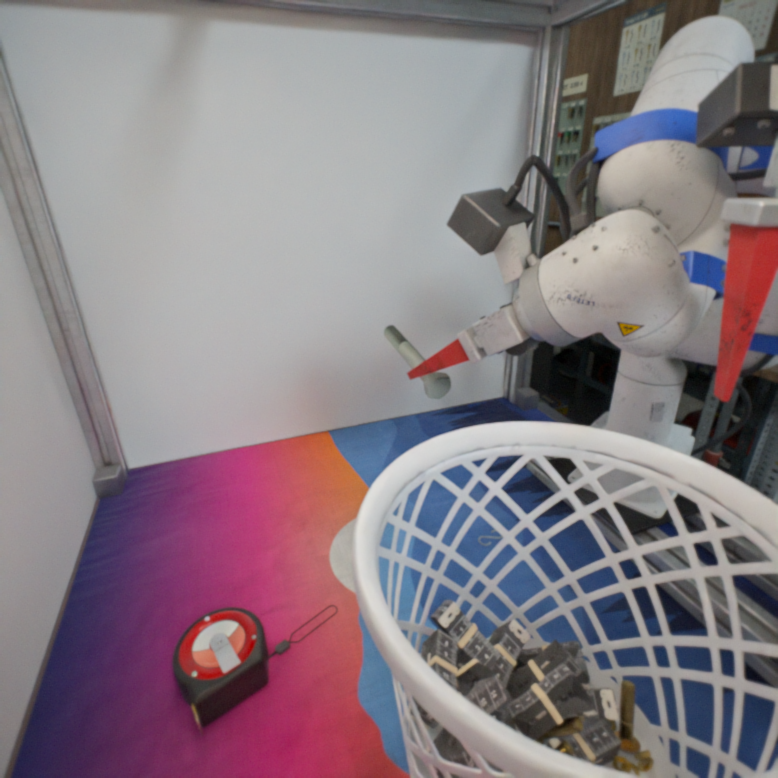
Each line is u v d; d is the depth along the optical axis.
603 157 0.383
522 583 0.582
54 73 0.600
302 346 0.858
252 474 0.809
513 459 0.836
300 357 0.865
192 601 0.567
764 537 0.298
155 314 0.751
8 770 0.407
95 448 0.760
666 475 0.361
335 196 0.778
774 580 0.557
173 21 0.621
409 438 0.910
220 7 0.633
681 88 0.370
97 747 0.422
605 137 0.383
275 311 0.816
